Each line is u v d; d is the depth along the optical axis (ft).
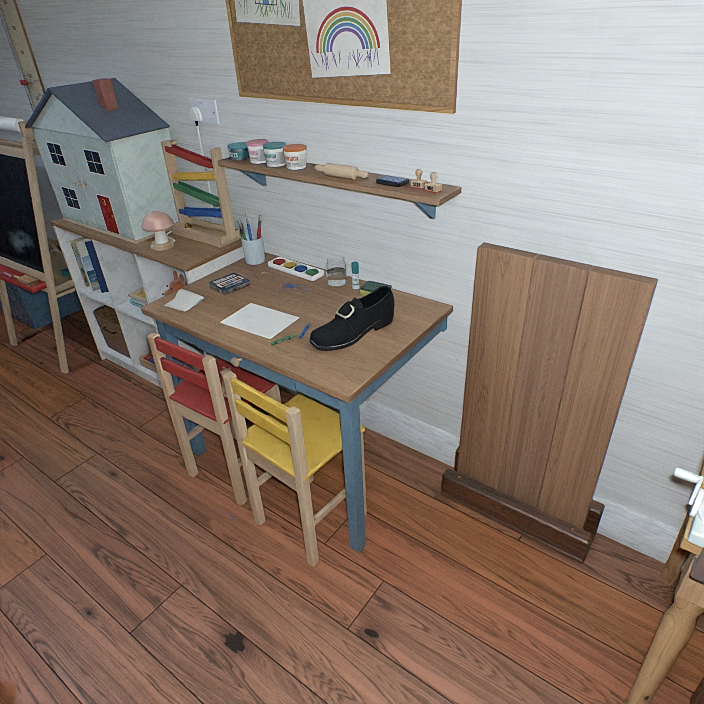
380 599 5.492
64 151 7.175
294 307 5.935
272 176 6.540
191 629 5.314
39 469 7.254
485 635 5.142
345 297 6.080
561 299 4.637
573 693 4.690
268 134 6.261
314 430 5.647
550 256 4.638
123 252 7.984
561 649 5.005
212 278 6.644
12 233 8.684
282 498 6.654
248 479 5.902
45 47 8.082
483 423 5.852
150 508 6.610
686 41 3.645
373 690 4.779
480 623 5.241
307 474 5.124
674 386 4.808
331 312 5.806
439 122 4.955
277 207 6.741
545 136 4.465
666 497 5.387
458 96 4.738
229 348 5.362
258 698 4.764
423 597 5.491
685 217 4.138
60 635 5.319
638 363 4.907
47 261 8.316
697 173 3.959
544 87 4.296
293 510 6.491
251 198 6.947
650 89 3.889
